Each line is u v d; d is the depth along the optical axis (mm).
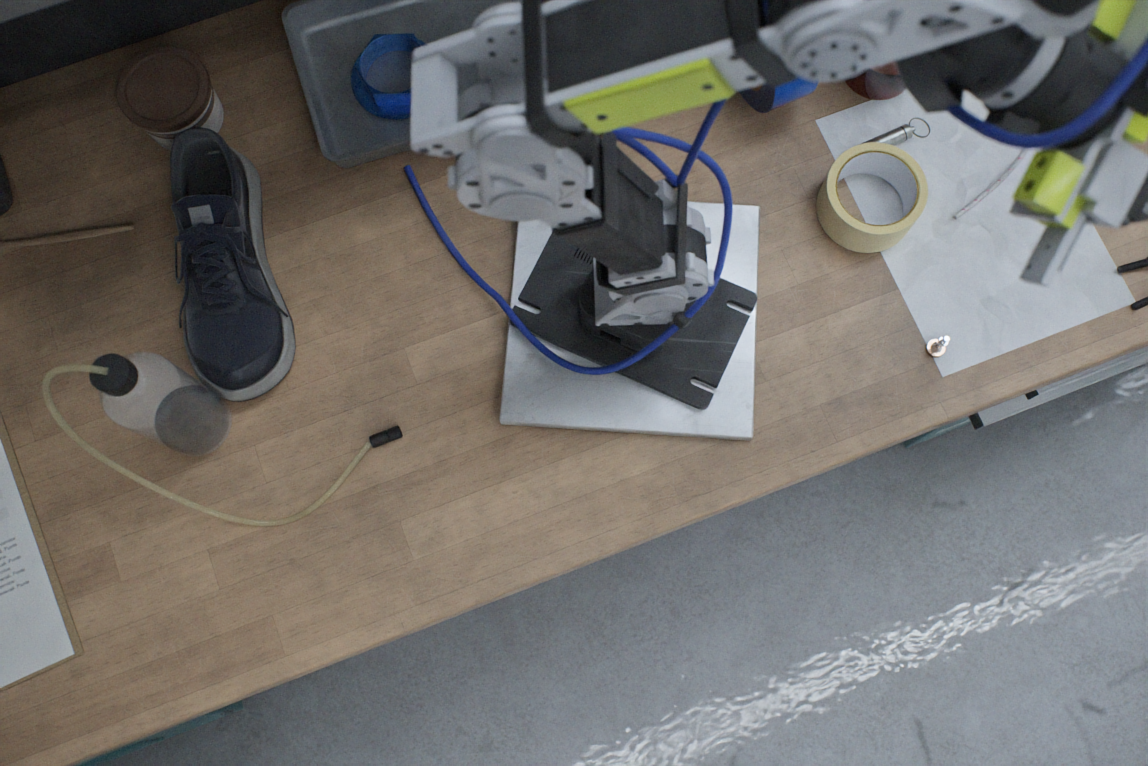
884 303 1054
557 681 1832
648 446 1020
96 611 986
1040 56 554
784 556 1882
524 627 1855
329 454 1021
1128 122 573
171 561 996
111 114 1113
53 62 1114
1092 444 1927
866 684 1826
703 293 898
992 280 1059
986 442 1930
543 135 589
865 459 1924
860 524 1895
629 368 1015
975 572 1872
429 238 1075
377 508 1007
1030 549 1881
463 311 1056
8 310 1060
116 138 1106
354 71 1111
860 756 1797
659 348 1002
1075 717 1810
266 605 986
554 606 1864
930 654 1838
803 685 1827
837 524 1895
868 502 1904
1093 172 589
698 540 1890
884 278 1060
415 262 1069
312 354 1046
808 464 1014
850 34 506
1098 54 566
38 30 1063
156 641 978
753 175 1090
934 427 1035
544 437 1023
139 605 987
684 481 1011
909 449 1928
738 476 1012
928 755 1797
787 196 1083
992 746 1799
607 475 1013
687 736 1808
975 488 1909
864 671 1832
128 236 1079
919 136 1091
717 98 568
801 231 1074
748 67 548
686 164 817
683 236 849
